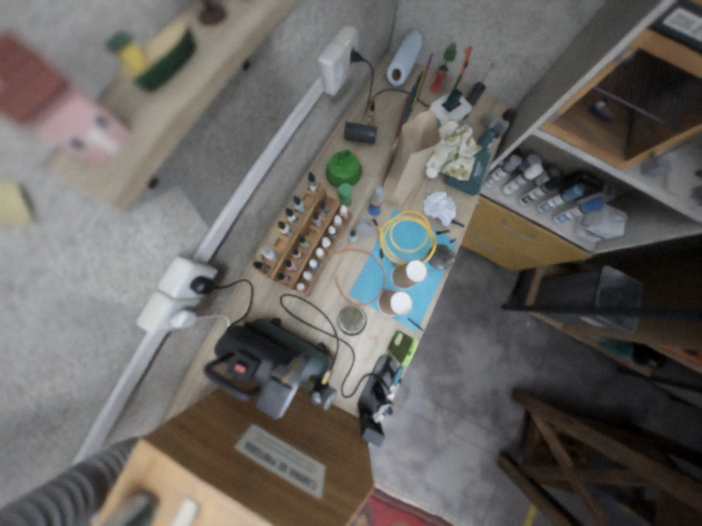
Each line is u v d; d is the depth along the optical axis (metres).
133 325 0.329
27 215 0.168
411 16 0.646
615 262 1.026
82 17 0.146
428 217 0.623
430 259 0.562
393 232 0.610
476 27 0.596
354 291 0.579
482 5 0.547
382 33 0.650
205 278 0.379
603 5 0.442
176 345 0.458
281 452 0.301
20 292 0.186
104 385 0.323
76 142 0.141
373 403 0.525
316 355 0.468
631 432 1.072
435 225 0.618
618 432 1.062
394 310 0.466
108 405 0.339
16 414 0.221
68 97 0.125
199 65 0.181
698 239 0.783
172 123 0.172
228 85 0.289
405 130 0.440
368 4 0.496
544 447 1.052
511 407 1.215
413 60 0.672
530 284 1.210
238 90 0.307
